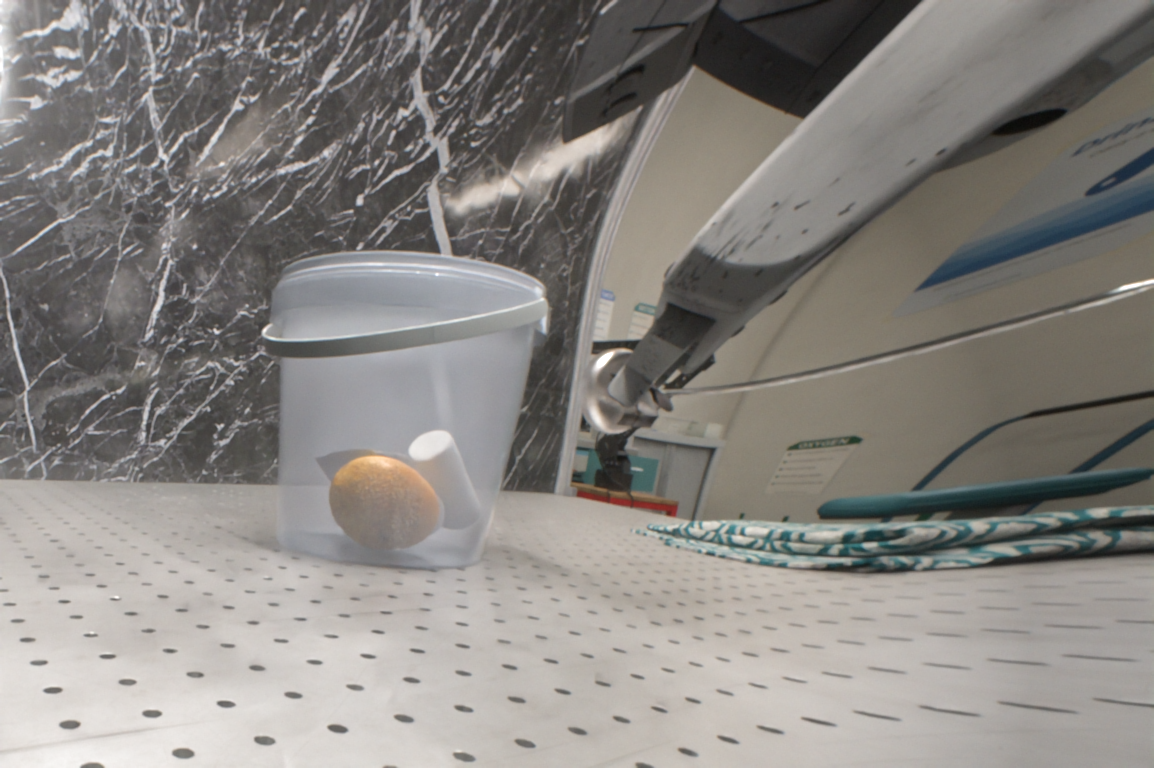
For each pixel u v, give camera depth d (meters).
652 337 0.309
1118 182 3.223
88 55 0.684
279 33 0.755
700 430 3.082
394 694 0.217
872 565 0.524
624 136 1.007
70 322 0.777
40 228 0.725
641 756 0.182
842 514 1.353
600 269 1.057
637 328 3.202
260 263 0.844
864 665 0.281
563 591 0.388
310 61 0.778
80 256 0.755
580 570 0.460
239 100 0.758
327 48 0.782
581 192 1.010
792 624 0.352
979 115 0.244
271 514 0.643
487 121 0.902
